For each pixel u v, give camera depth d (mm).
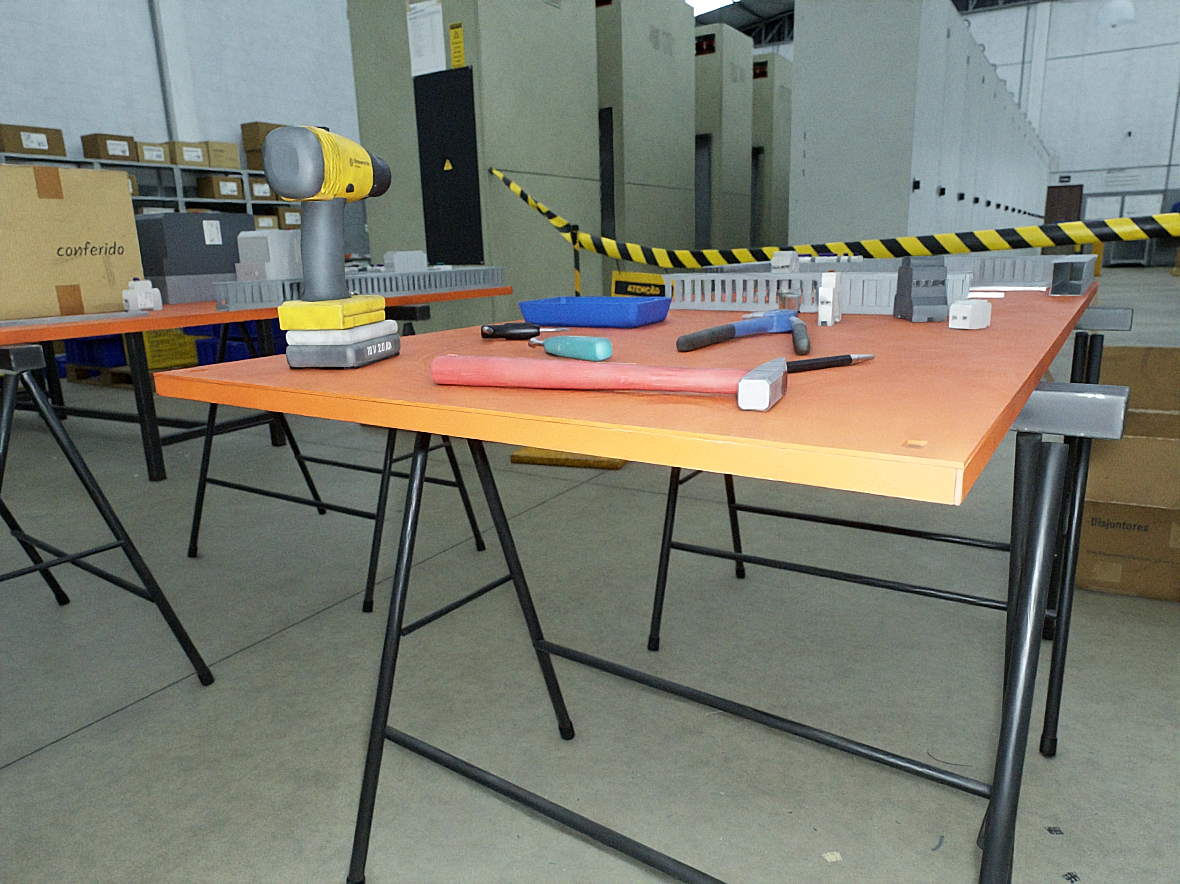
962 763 1421
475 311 3857
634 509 2844
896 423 492
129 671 1830
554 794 1374
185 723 1618
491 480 1254
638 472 3306
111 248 1805
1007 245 2590
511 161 3780
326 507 2212
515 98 3759
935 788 1359
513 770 1440
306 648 1911
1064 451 710
